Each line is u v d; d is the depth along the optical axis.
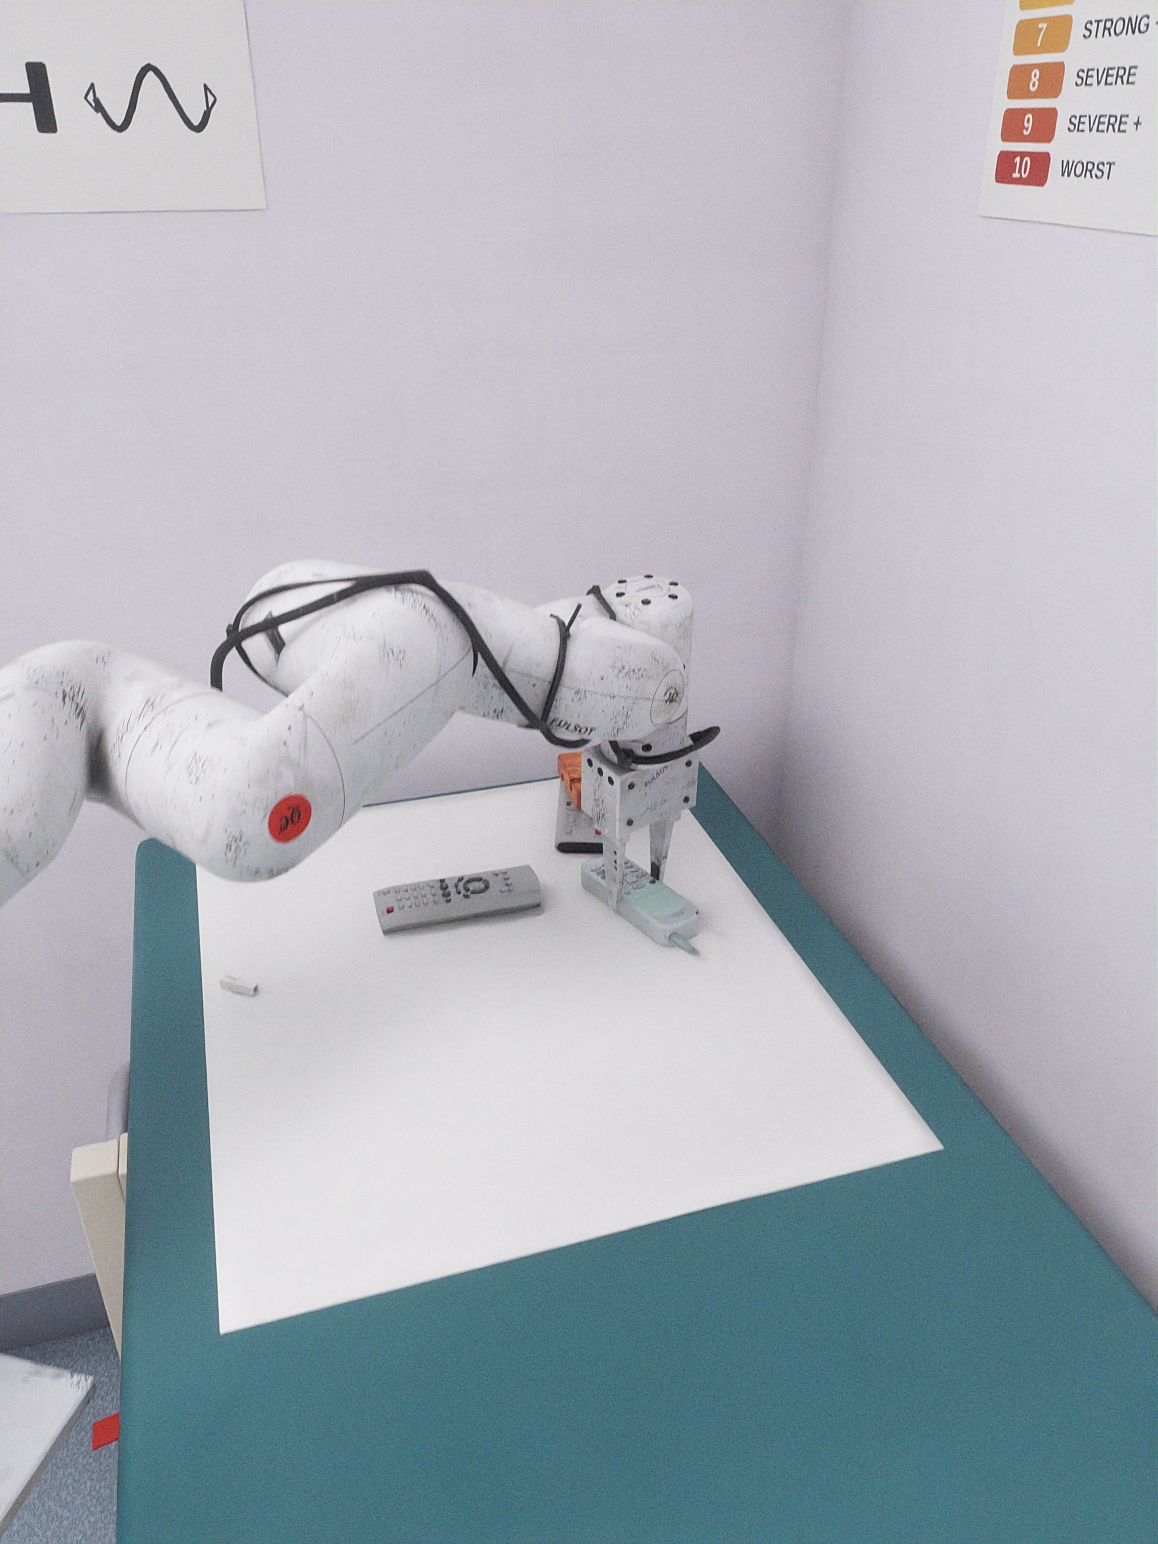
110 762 0.631
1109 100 0.839
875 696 1.270
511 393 1.201
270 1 0.996
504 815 1.272
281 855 0.614
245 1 0.991
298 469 1.174
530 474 1.245
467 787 1.393
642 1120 0.890
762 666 1.437
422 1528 0.636
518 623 0.796
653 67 1.104
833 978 1.034
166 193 1.035
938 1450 0.673
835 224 1.212
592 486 1.271
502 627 0.790
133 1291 0.767
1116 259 0.856
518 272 1.151
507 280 1.151
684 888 1.153
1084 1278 0.770
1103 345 0.880
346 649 0.629
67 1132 1.448
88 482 1.123
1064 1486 0.655
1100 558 0.915
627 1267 0.778
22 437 1.090
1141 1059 0.952
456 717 1.347
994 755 1.082
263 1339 0.734
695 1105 0.903
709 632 1.394
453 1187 0.835
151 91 0.999
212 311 1.088
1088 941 0.993
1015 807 1.063
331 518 1.205
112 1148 1.080
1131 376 0.858
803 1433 0.681
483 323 1.162
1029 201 0.931
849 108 1.158
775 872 1.177
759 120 1.152
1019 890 1.075
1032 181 0.925
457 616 0.671
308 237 1.084
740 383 1.267
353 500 1.203
